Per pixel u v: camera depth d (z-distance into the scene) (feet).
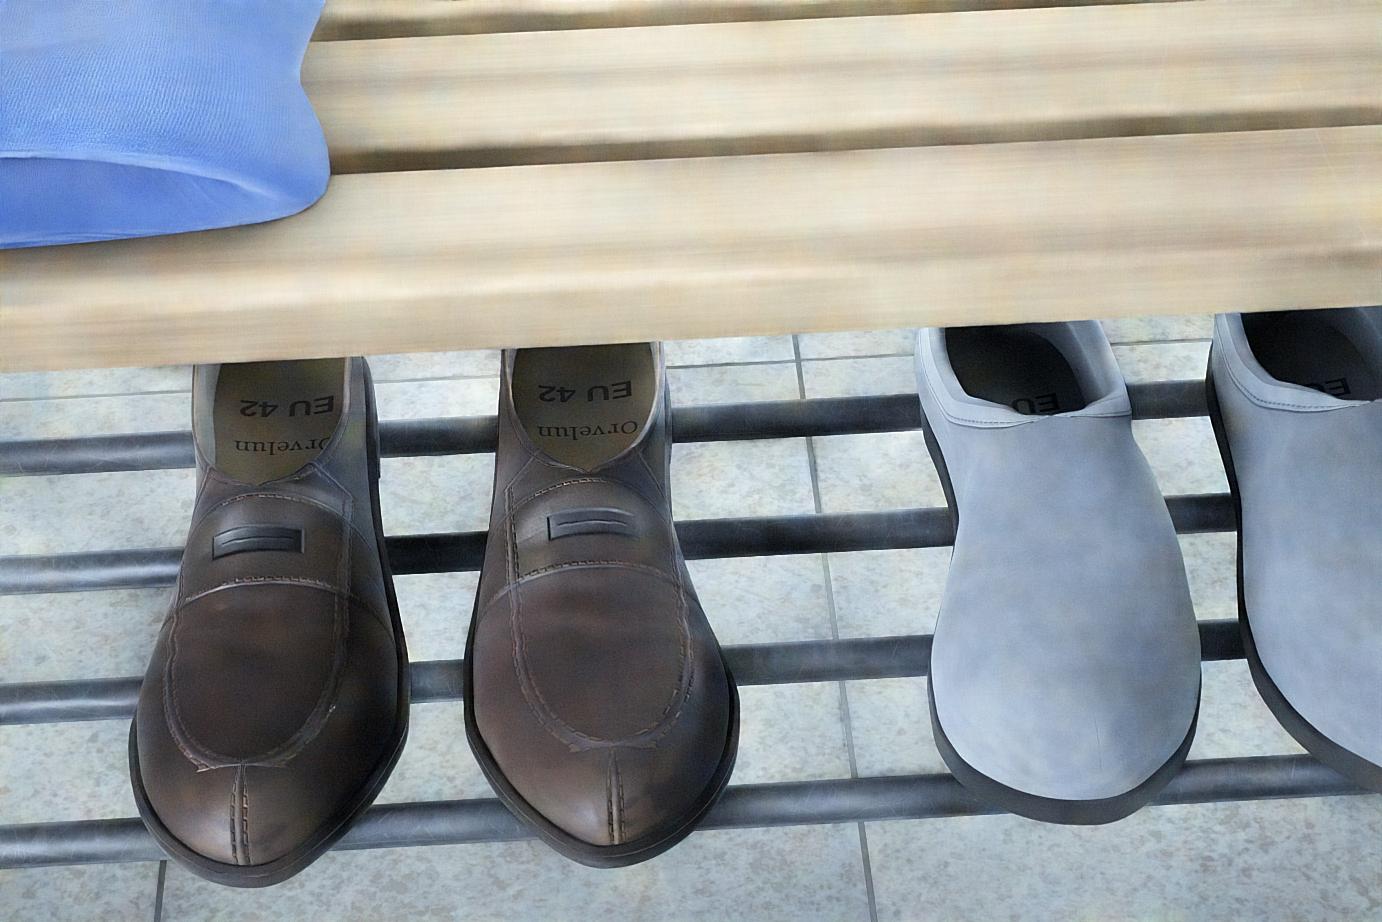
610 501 3.420
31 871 3.999
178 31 2.820
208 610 3.382
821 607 4.371
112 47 2.769
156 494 4.595
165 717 3.313
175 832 3.245
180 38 2.798
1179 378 4.768
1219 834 4.010
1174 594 3.382
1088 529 3.386
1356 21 3.014
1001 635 3.311
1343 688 3.300
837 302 2.728
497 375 4.814
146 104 2.697
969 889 3.943
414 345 2.734
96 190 2.732
